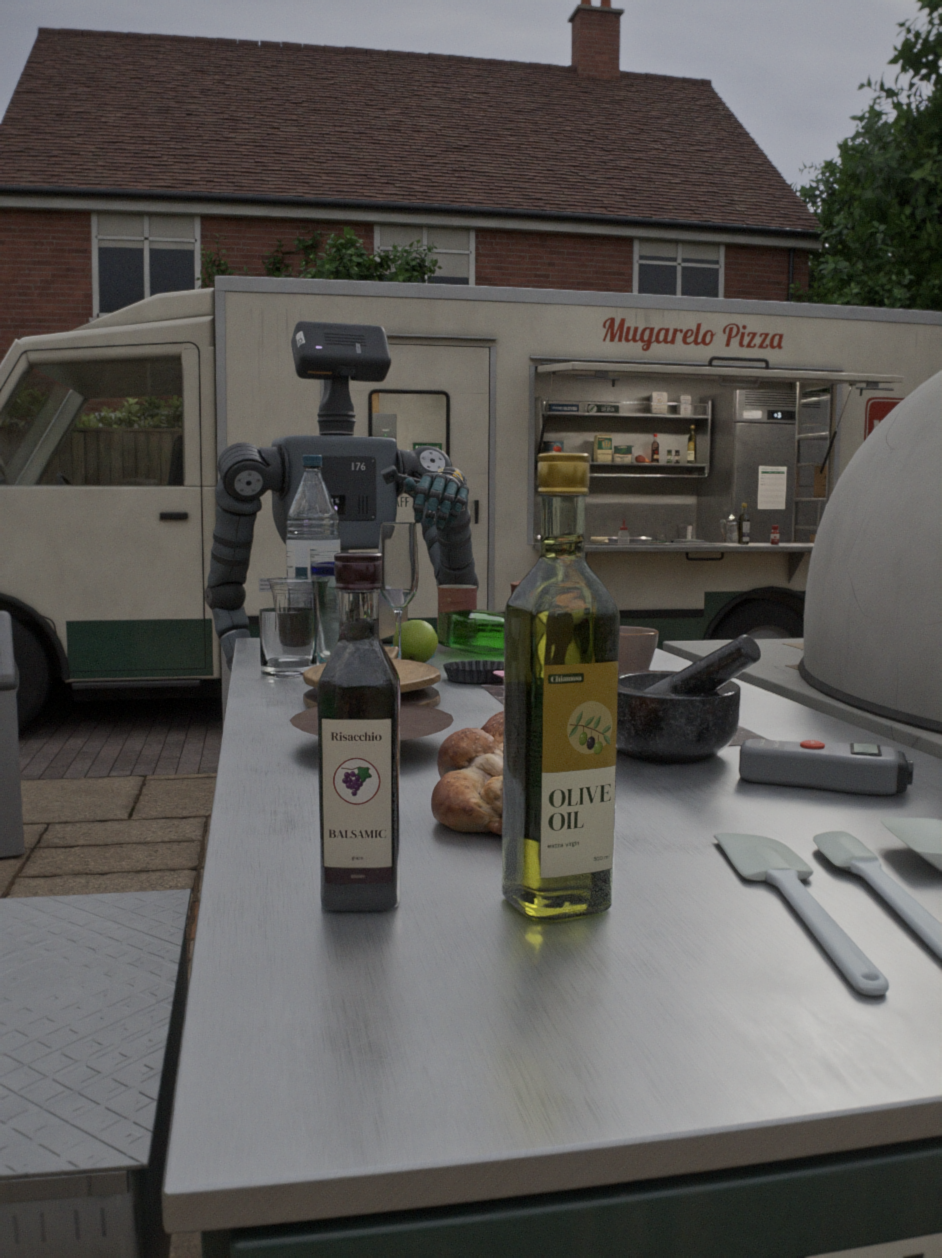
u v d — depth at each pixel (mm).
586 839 637
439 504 1734
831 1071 470
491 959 588
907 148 20459
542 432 5529
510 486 5580
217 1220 390
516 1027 512
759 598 6125
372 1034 504
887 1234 451
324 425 2069
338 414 2059
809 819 847
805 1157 448
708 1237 432
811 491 7573
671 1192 428
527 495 5603
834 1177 441
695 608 5865
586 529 7953
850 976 553
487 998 542
